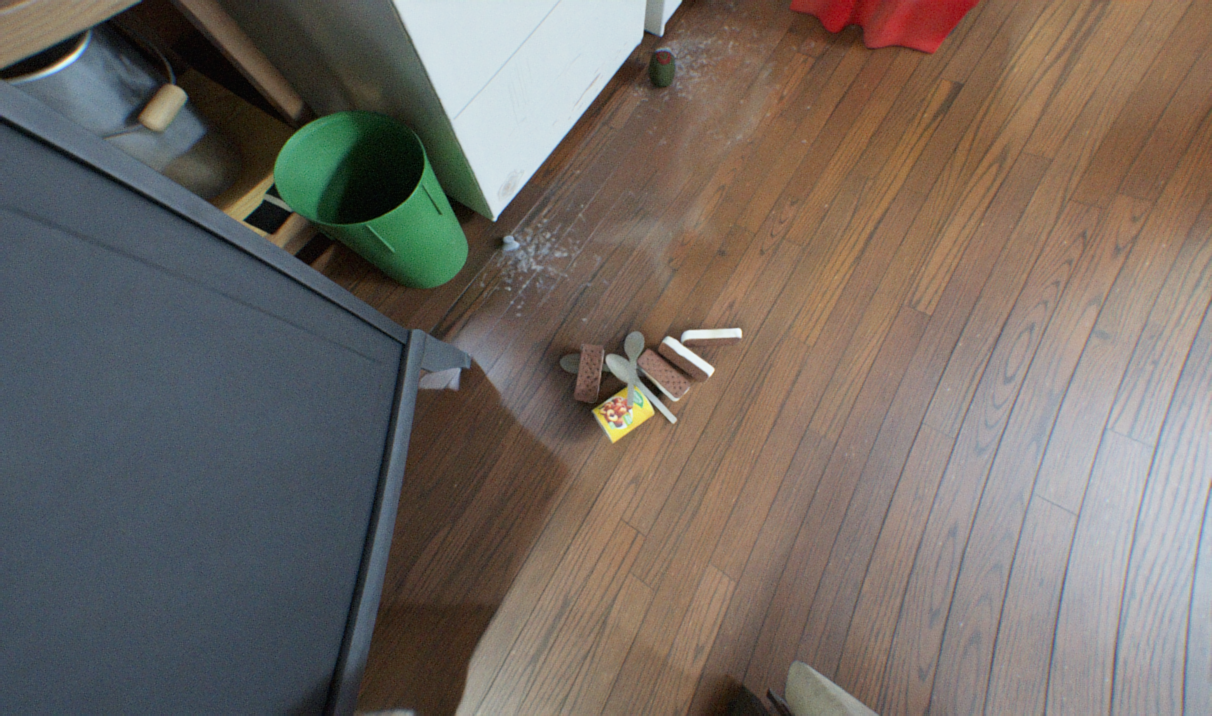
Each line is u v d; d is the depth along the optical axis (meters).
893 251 0.923
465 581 0.723
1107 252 0.909
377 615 0.713
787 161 1.013
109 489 0.290
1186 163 0.968
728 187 0.992
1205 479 0.772
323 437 0.460
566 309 0.892
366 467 0.541
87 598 0.287
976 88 1.061
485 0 0.630
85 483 0.280
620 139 1.048
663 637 0.692
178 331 0.322
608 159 1.028
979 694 0.675
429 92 0.637
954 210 0.953
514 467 0.783
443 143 0.751
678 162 1.021
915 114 1.045
